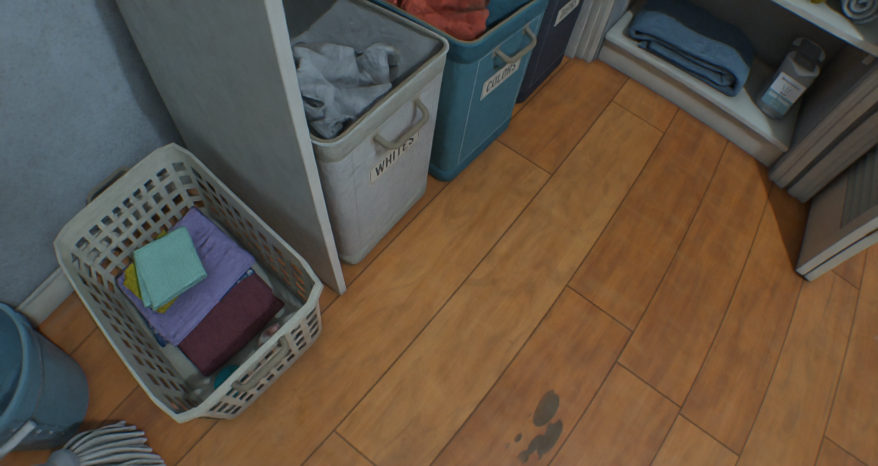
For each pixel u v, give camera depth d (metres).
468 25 0.960
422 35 0.850
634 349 1.028
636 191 1.247
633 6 1.500
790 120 1.274
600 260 1.139
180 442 0.887
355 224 0.953
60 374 0.810
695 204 1.236
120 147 0.960
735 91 1.265
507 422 0.945
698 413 0.951
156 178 0.982
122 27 0.794
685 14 1.373
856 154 1.046
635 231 1.184
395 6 0.873
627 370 1.003
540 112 1.373
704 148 1.343
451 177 1.215
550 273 1.117
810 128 1.115
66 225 0.849
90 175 0.928
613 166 1.286
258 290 0.990
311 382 0.971
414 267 1.113
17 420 0.679
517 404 0.964
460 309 1.066
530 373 0.998
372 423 0.935
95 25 0.743
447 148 1.105
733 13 1.384
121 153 0.972
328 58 0.900
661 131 1.365
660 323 1.060
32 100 0.718
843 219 1.006
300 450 0.900
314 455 0.896
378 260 1.119
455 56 0.857
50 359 0.790
